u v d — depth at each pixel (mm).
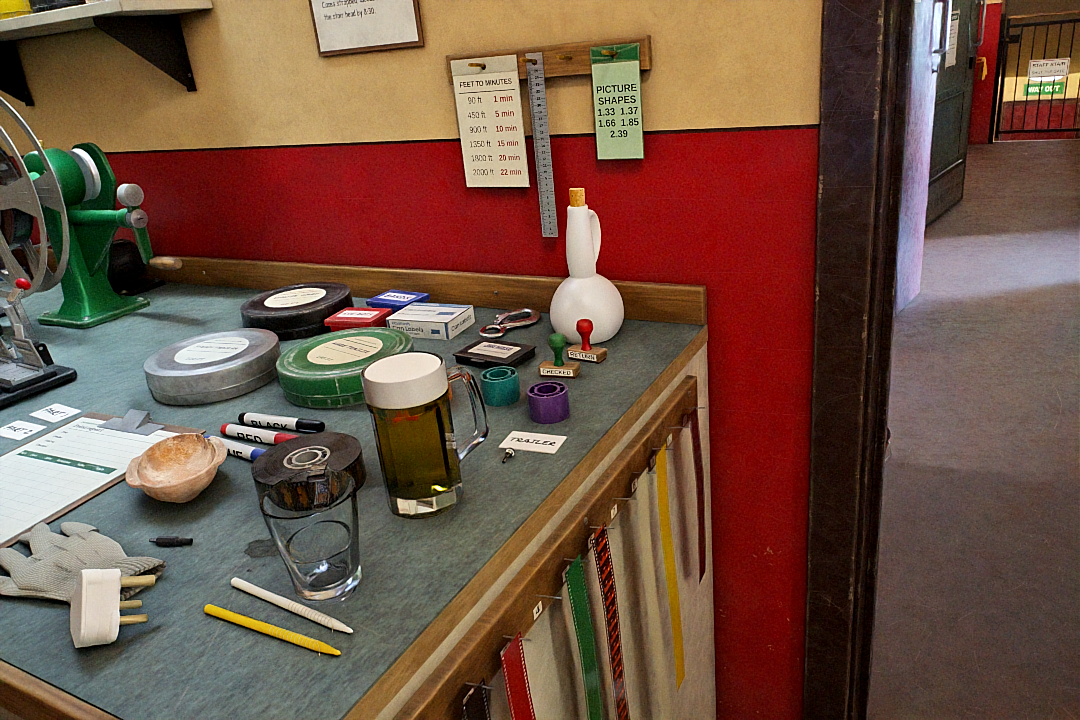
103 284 1619
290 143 1522
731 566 1396
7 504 915
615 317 1193
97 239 1538
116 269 1737
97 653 667
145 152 1730
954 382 2970
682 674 1186
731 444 1306
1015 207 5192
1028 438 2554
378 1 1306
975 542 2103
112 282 1752
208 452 941
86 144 1583
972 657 1743
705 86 1116
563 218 1300
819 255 1111
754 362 1234
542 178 1267
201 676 630
